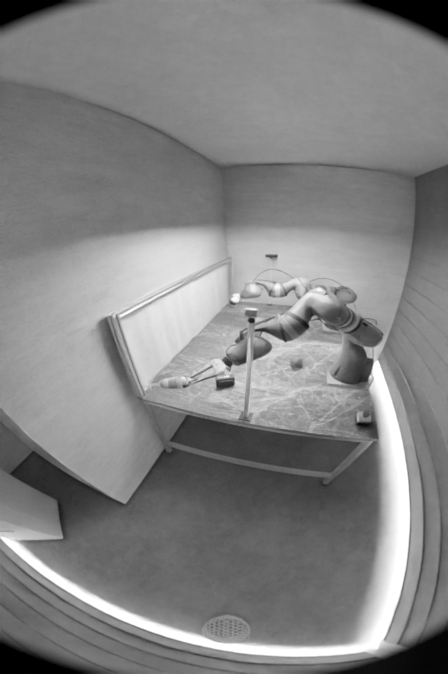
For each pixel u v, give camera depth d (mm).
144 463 1470
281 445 1724
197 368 1530
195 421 2050
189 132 1013
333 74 276
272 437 1816
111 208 876
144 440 1454
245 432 1895
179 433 1917
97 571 654
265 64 290
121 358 1122
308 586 544
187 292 1693
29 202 519
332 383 1268
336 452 1568
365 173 1493
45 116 359
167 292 1351
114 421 1147
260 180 1912
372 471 1313
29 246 586
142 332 1269
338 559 695
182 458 1661
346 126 732
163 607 446
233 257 2523
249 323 793
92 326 947
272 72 341
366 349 2571
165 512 1191
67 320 814
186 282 1554
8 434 1372
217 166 1825
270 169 1805
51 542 790
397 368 1977
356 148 1040
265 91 501
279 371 1448
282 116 750
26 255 586
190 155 1336
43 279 675
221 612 420
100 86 361
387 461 1359
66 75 222
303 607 383
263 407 1166
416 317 1707
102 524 1039
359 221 1822
